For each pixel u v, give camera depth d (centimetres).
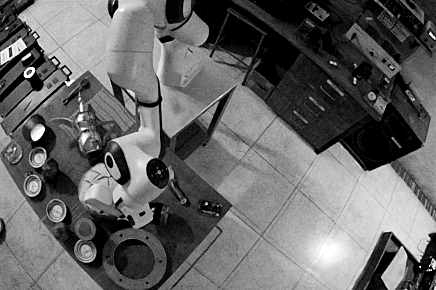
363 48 159.8
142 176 56.2
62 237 81.0
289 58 256.8
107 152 59.0
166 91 115.6
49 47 206.0
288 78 182.3
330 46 147.5
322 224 199.3
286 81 185.9
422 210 229.0
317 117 189.5
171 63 103.7
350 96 153.7
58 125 101.9
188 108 114.8
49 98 140.9
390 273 169.5
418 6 125.3
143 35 50.0
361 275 188.5
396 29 152.6
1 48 144.5
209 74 123.6
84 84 109.5
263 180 203.0
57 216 87.9
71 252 85.0
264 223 190.6
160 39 92.9
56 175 94.4
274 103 213.2
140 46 50.4
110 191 68.3
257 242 184.2
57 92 143.5
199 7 198.4
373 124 189.8
